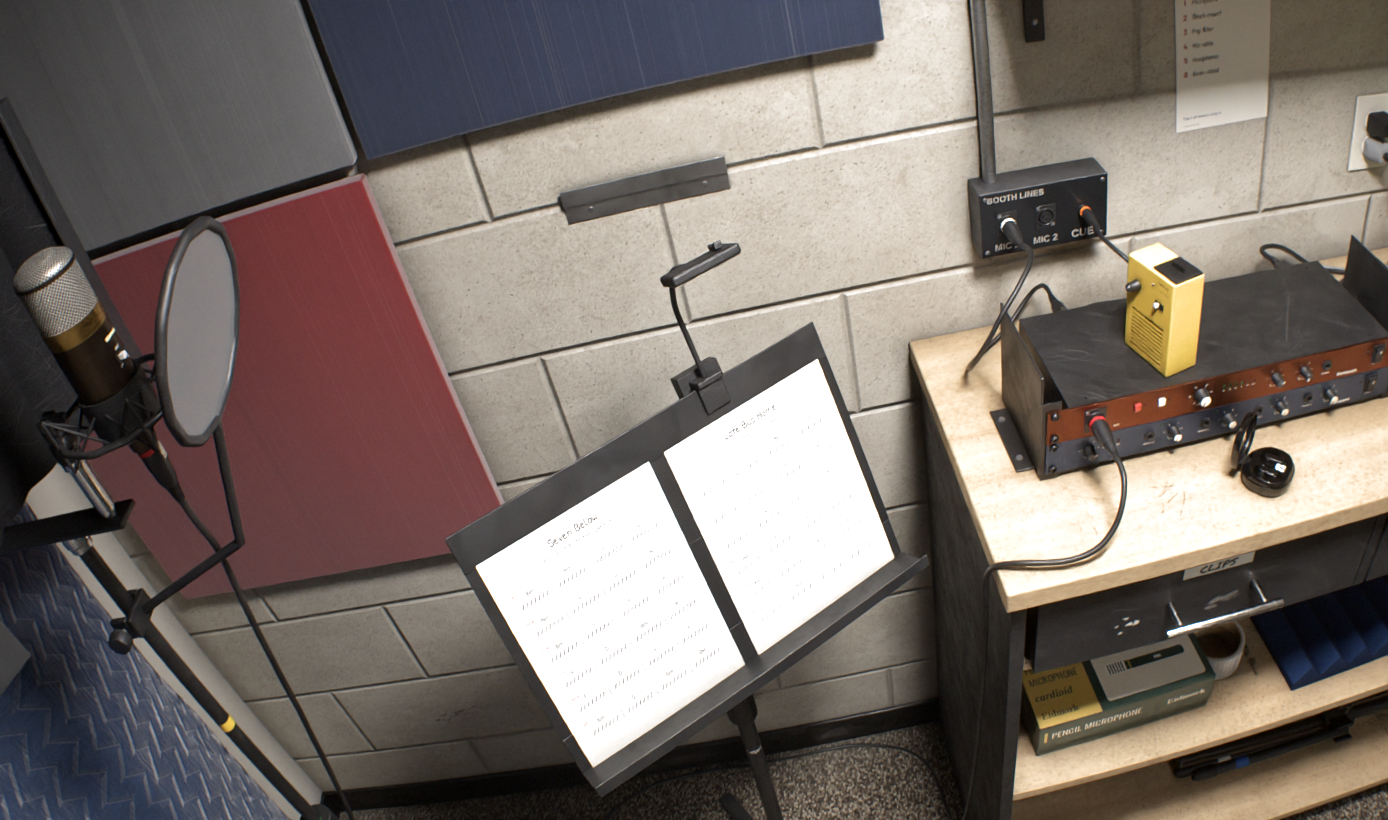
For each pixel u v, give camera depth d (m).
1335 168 1.207
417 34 1.001
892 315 1.316
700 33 1.029
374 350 1.246
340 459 1.352
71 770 1.089
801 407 1.158
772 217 1.213
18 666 0.591
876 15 1.028
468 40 1.012
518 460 1.422
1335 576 1.060
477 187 1.157
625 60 1.042
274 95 1.024
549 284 1.248
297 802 0.987
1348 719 1.496
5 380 0.729
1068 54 1.099
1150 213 1.241
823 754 1.907
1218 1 1.057
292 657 1.668
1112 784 1.623
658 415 1.081
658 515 1.093
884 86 1.116
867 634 1.727
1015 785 1.304
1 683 0.577
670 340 1.315
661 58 1.044
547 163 1.146
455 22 0.998
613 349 1.317
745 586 1.154
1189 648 1.313
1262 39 1.088
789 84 1.108
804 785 1.862
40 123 1.000
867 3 1.019
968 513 1.188
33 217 0.709
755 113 1.127
